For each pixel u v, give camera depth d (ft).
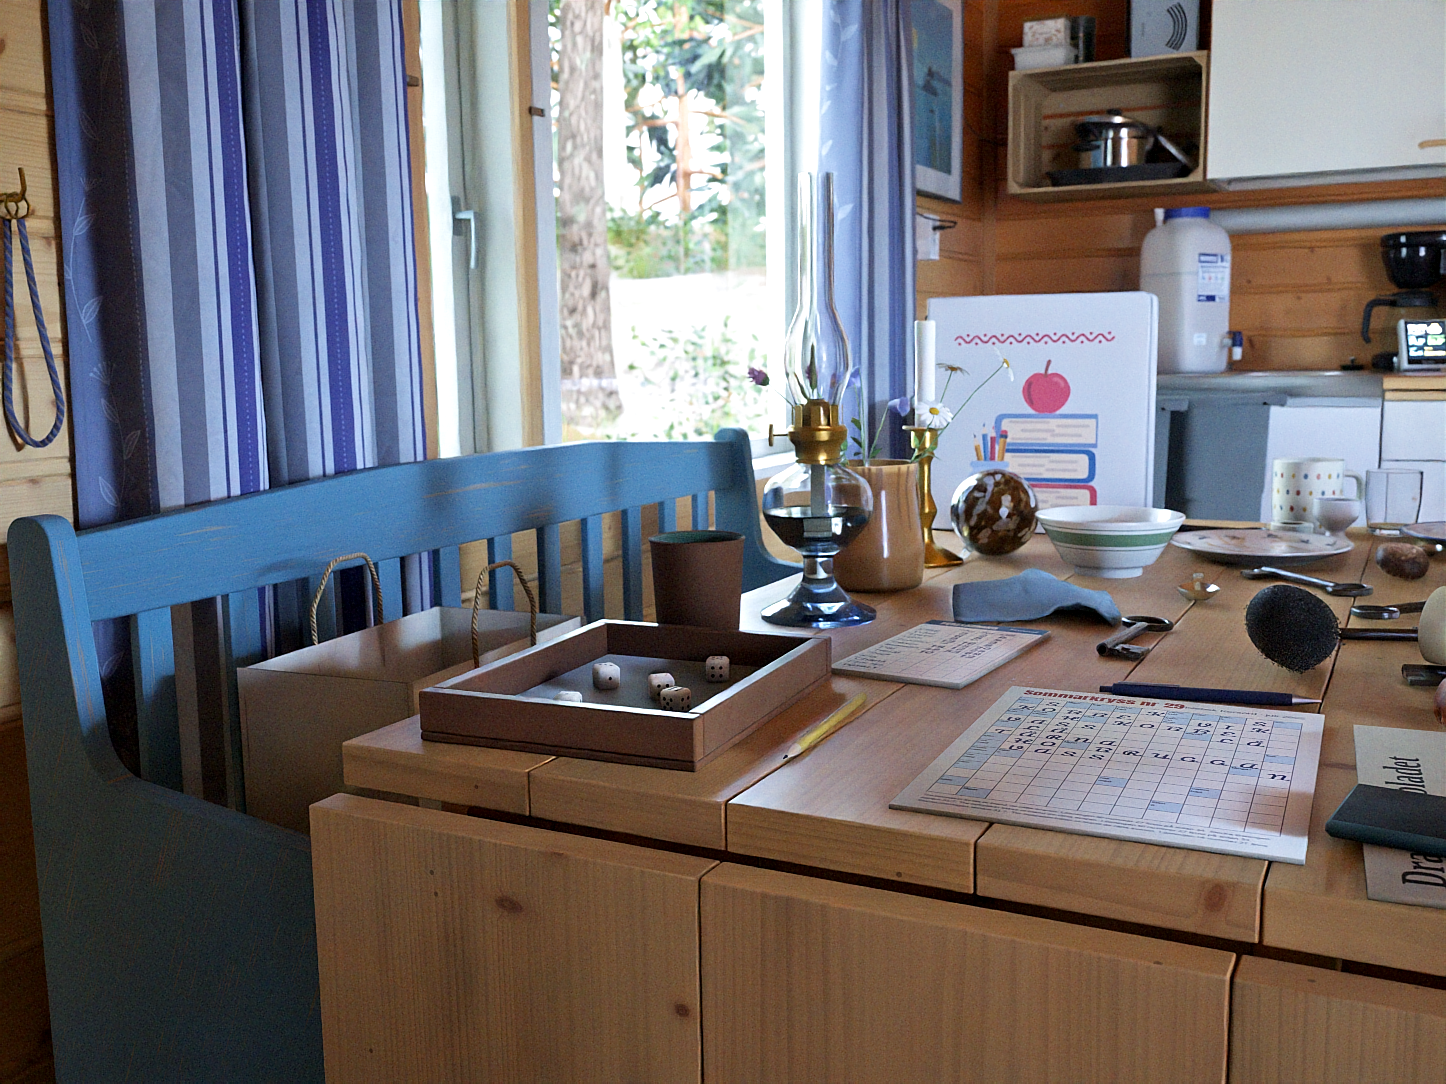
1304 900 1.960
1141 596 4.250
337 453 4.664
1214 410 8.405
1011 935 2.072
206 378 4.126
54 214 4.129
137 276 4.085
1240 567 4.760
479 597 3.699
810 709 2.991
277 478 4.692
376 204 4.890
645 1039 2.412
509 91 6.184
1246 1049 1.926
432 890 2.599
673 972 2.365
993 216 12.386
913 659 3.378
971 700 3.044
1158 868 2.058
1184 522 5.958
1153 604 4.118
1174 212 10.962
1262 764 2.521
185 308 4.092
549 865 2.460
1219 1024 1.939
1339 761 2.563
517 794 2.602
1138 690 3.036
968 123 11.891
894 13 9.256
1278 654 3.176
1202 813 2.265
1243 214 11.257
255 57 4.432
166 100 4.010
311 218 4.537
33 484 4.113
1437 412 9.238
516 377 6.306
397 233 4.931
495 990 2.559
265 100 4.453
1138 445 5.447
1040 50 11.086
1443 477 9.273
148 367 4.120
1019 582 4.057
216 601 4.214
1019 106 11.401
